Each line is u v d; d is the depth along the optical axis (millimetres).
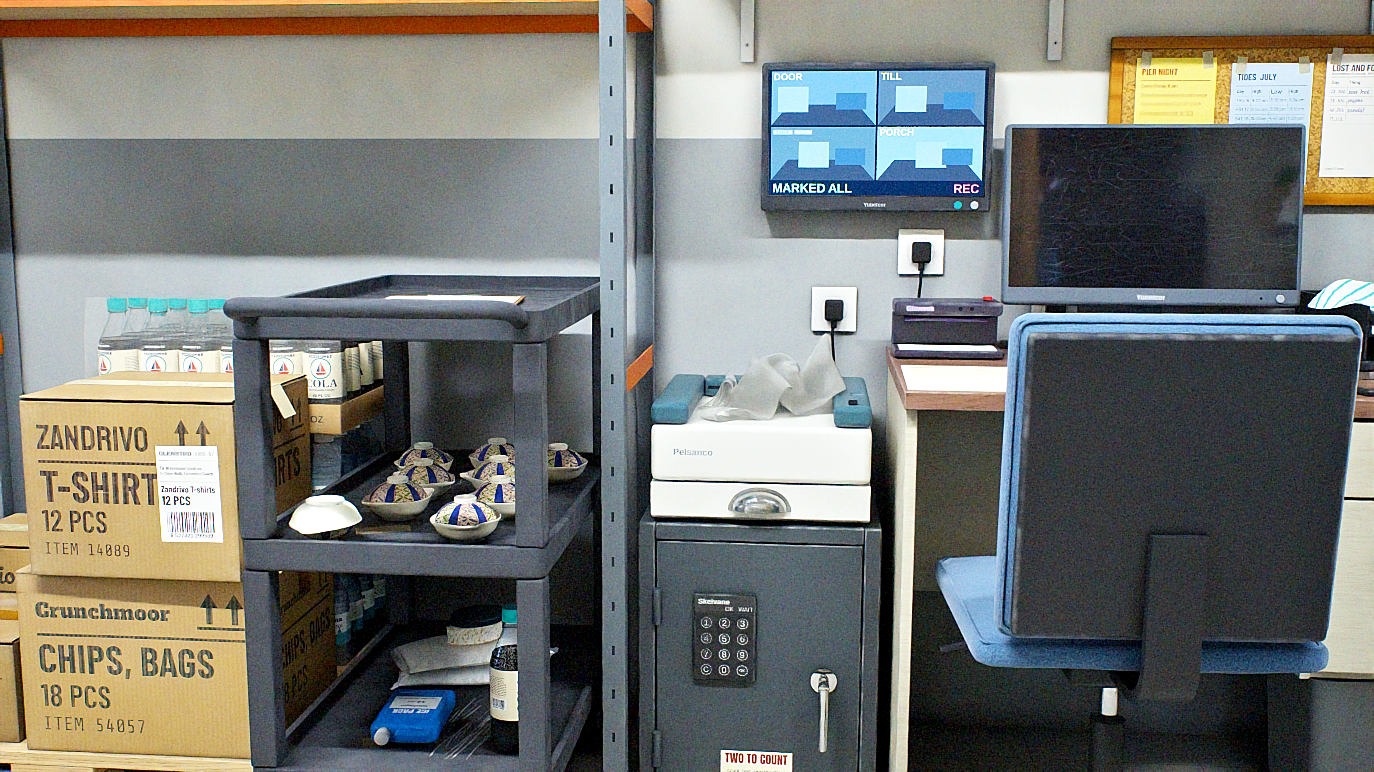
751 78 2565
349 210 2680
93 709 2198
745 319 2633
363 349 2539
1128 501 1714
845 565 2244
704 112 2583
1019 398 1719
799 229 2597
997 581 1784
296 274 2709
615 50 2137
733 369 2649
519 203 2644
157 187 2712
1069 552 1733
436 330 1862
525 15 2578
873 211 2524
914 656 2697
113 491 2116
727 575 2267
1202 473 1701
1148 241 2441
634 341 2661
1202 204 2429
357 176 2668
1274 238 2419
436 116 2635
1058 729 2685
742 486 2245
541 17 2576
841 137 2503
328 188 2677
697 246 2621
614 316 2199
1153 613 1727
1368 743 2221
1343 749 2225
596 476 2364
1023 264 2464
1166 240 2437
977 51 2517
